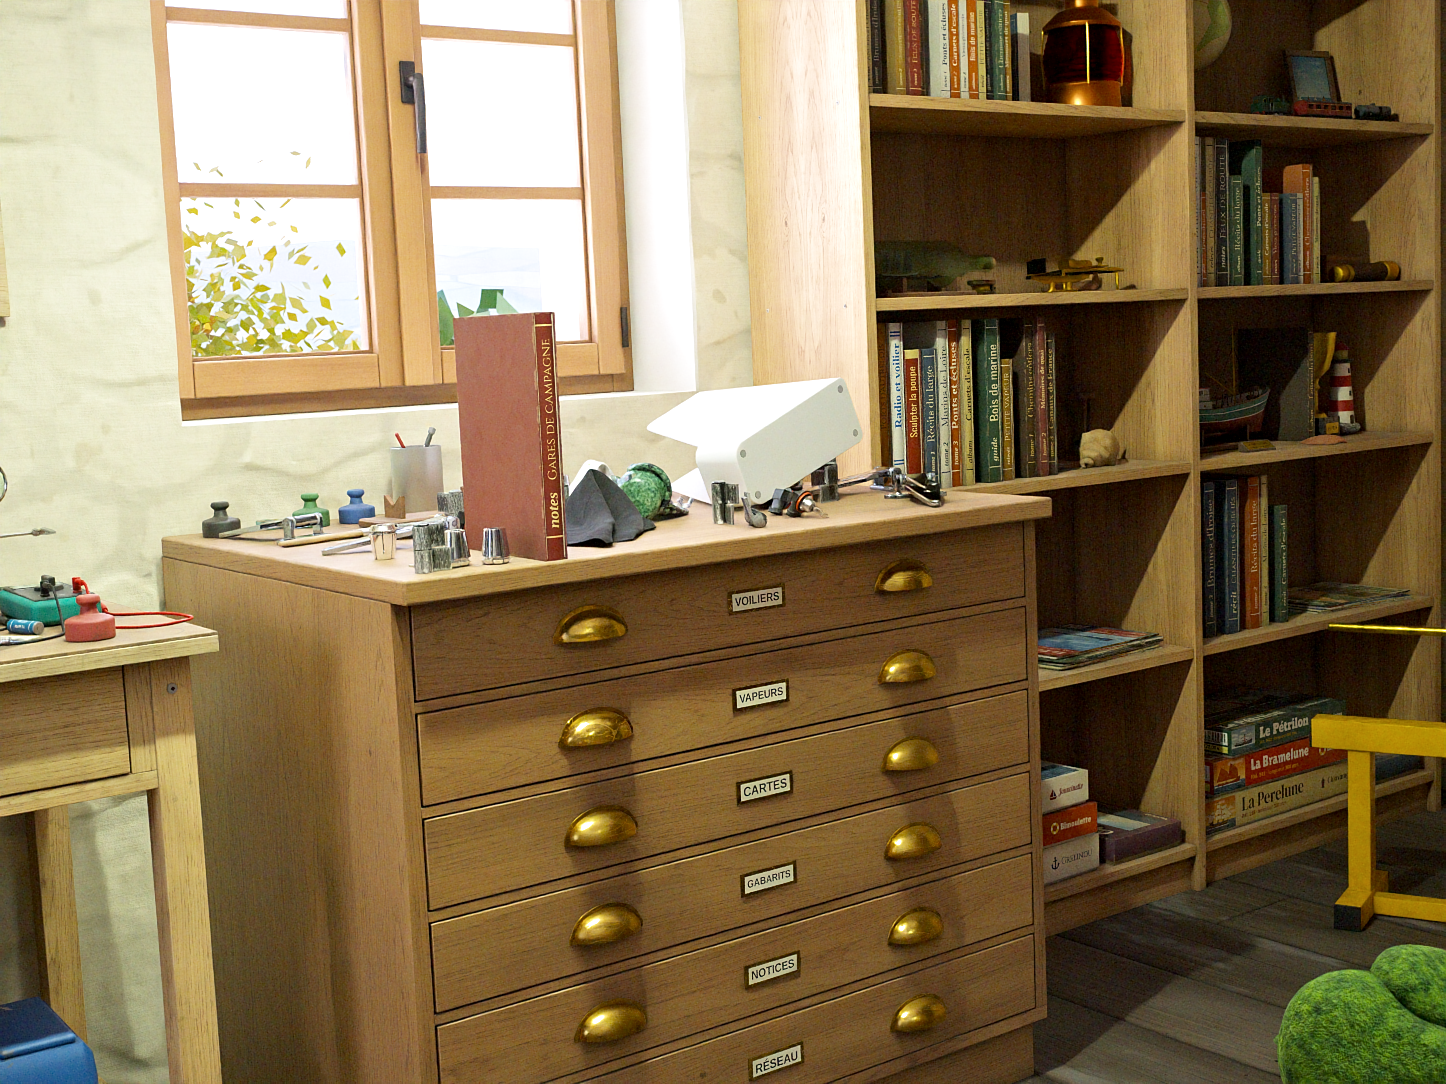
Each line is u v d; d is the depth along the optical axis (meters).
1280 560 3.638
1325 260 3.842
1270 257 3.565
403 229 2.926
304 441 2.675
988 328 3.110
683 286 3.104
